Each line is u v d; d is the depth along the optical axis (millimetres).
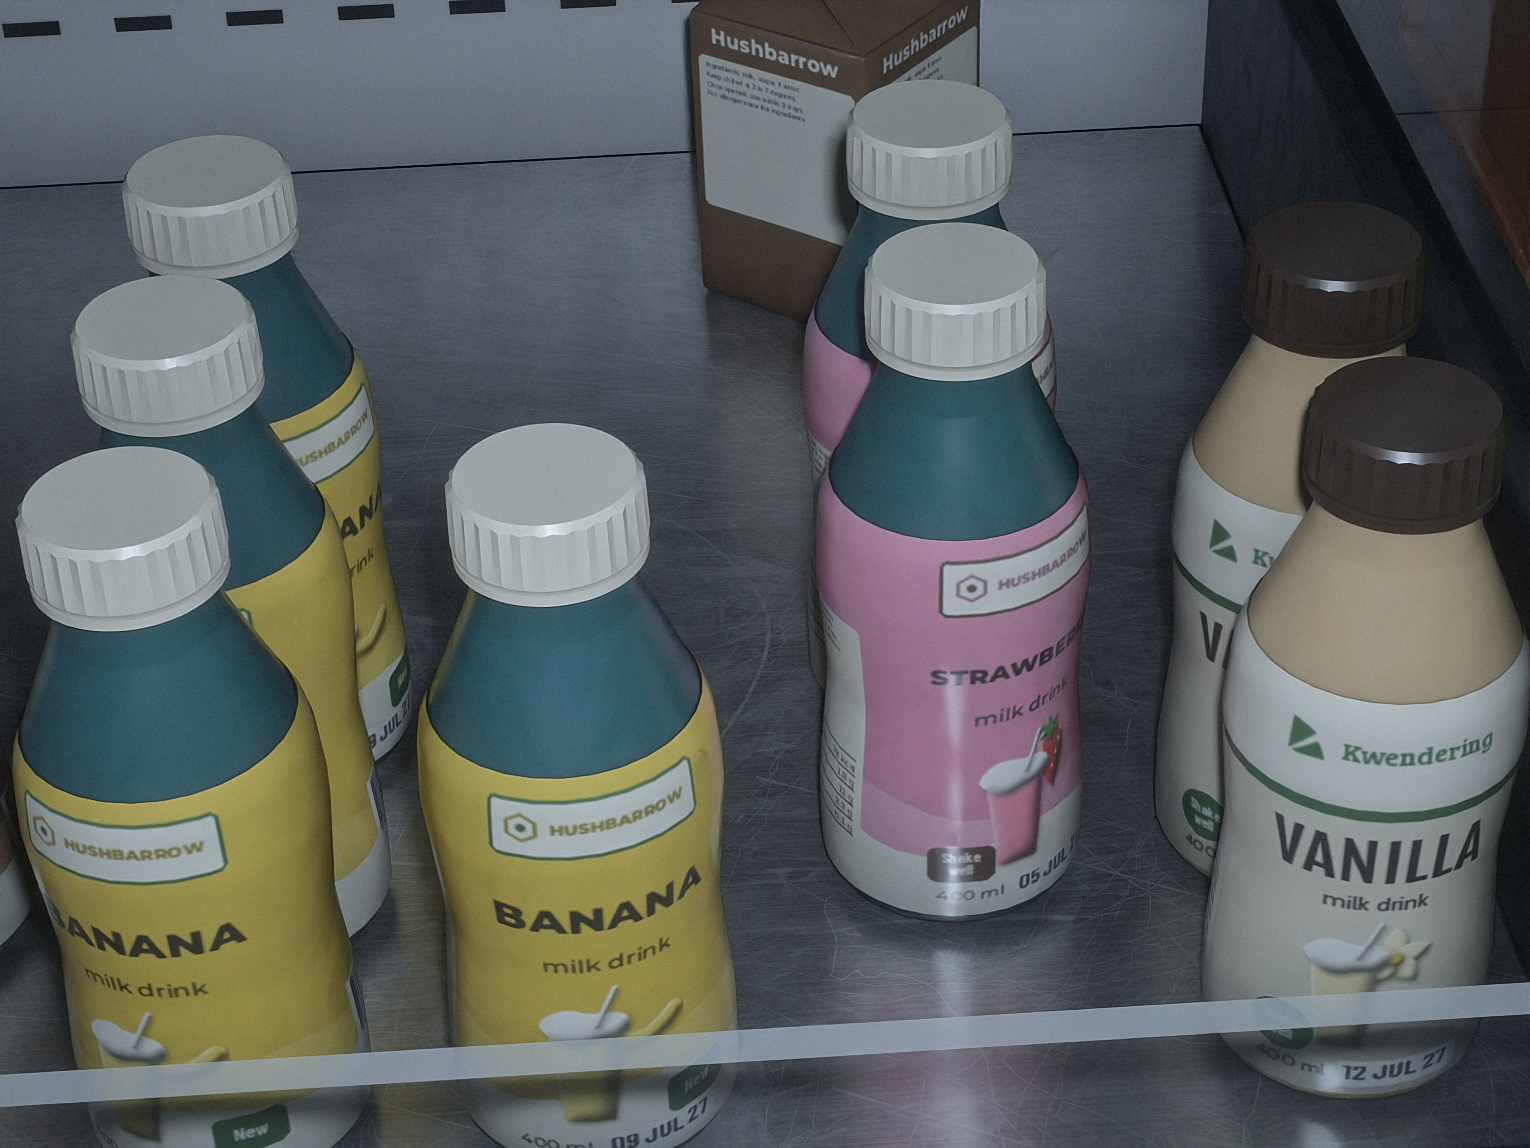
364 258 1013
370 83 1049
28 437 924
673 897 616
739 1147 665
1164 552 852
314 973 635
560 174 1060
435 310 982
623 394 934
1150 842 747
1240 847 648
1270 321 645
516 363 952
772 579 847
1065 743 704
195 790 589
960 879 708
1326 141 872
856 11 899
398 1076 687
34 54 1036
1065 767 708
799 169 932
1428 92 1085
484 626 589
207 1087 631
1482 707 604
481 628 590
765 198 947
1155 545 855
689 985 635
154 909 599
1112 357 943
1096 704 794
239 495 646
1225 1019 674
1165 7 1048
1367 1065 656
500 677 588
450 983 650
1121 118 1073
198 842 592
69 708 587
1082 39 1054
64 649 586
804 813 761
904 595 662
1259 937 651
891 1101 675
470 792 596
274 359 702
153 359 622
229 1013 622
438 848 617
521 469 582
